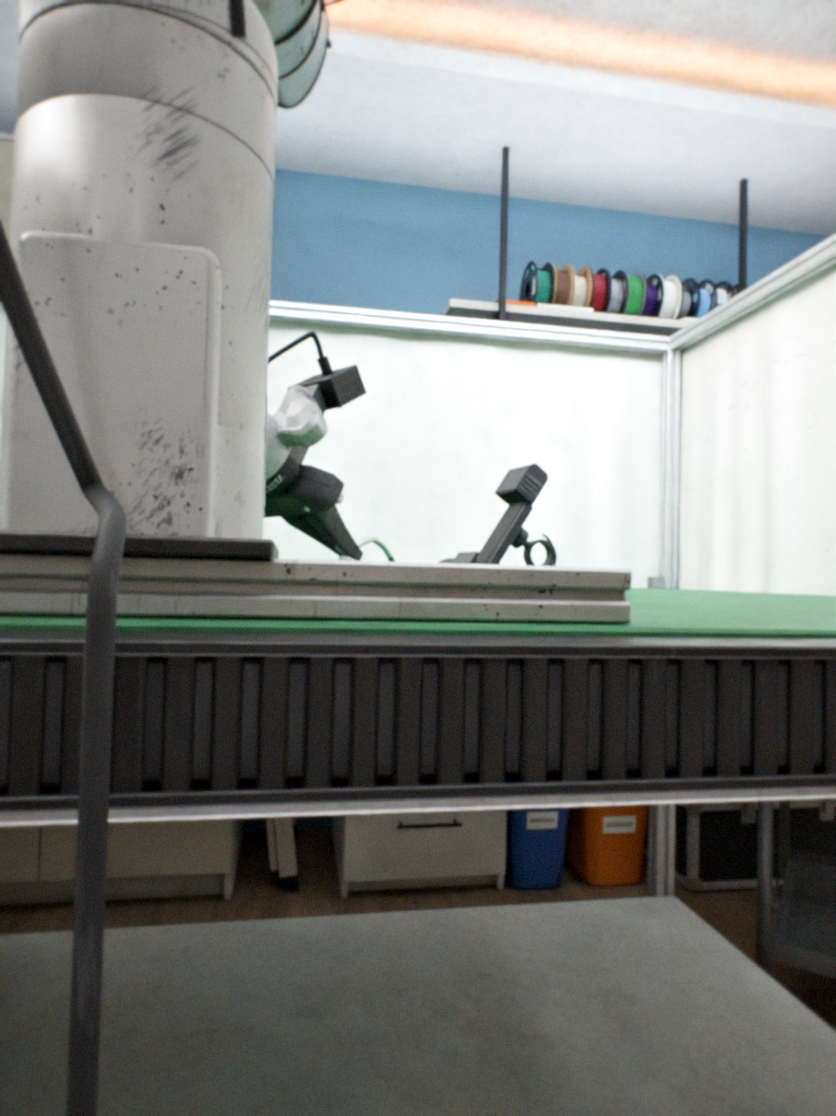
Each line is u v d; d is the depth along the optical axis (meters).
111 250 0.227
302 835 2.520
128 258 0.228
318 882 2.141
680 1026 1.117
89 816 0.156
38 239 0.223
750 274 2.941
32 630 0.209
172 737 0.189
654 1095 0.966
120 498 0.226
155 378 0.229
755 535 1.380
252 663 0.196
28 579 0.226
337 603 0.240
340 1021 1.108
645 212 2.857
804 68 2.315
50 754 0.187
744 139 2.371
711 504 1.510
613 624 0.259
